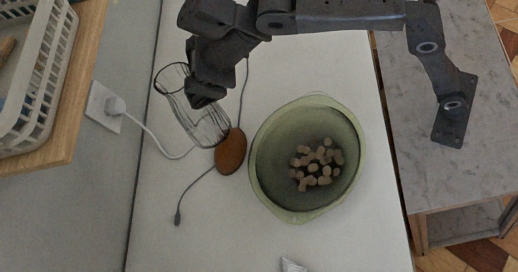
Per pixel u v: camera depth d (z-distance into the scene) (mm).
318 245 921
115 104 969
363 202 964
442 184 974
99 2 712
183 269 915
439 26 750
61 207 803
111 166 965
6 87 627
